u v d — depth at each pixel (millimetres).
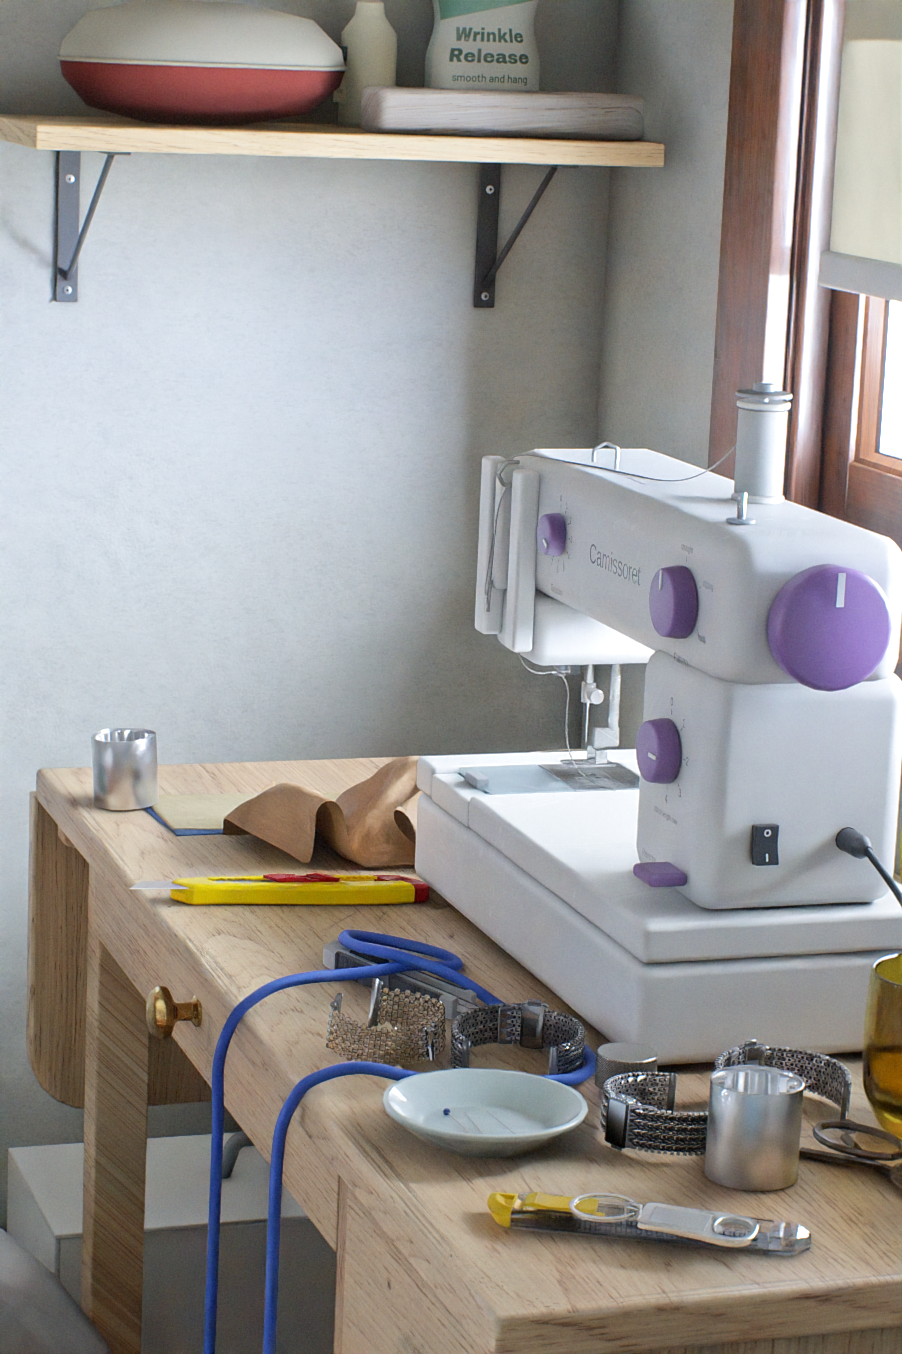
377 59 2554
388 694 2747
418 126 2446
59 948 2376
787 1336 1423
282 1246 2530
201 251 2615
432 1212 1495
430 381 2701
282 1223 2526
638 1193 1531
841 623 1668
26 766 2658
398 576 2727
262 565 2687
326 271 2652
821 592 1662
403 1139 1591
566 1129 1565
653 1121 1574
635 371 2669
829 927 1718
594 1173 1555
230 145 2381
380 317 2675
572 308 2727
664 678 1741
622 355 2697
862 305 2330
